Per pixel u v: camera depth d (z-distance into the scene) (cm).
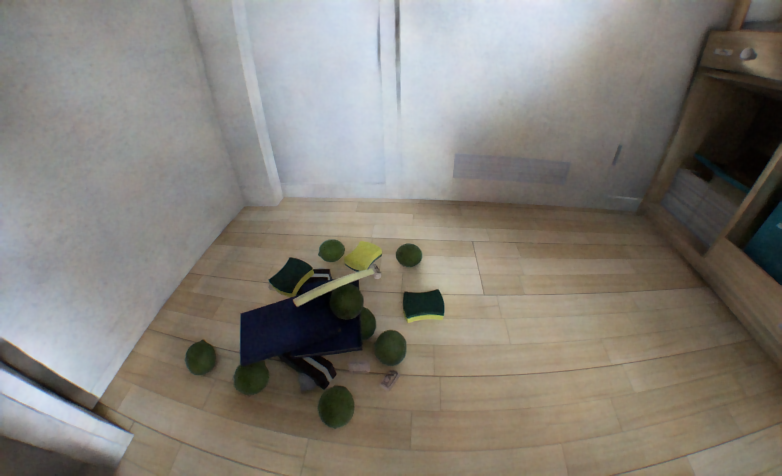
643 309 53.0
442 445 35.8
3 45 17.6
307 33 65.3
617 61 58.2
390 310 58.5
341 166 92.1
